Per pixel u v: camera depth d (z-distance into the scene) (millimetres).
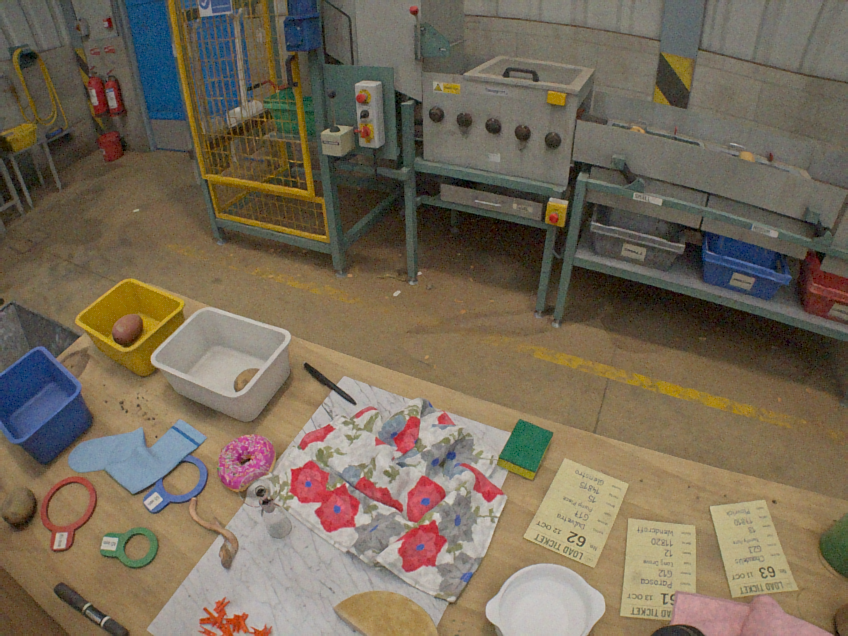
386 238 2942
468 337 2264
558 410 1922
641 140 1695
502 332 2286
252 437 713
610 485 670
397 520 596
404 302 2469
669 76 2250
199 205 3388
